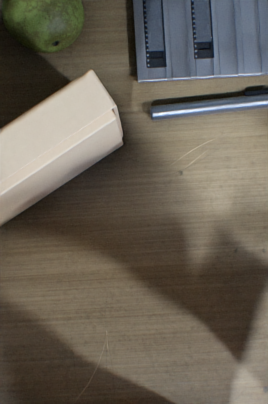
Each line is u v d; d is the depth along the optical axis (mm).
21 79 676
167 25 667
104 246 676
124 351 676
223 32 671
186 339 676
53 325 676
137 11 667
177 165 676
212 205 676
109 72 676
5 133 475
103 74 676
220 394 676
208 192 676
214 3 667
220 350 676
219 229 676
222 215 676
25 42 634
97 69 676
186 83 676
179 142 676
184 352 676
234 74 671
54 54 676
